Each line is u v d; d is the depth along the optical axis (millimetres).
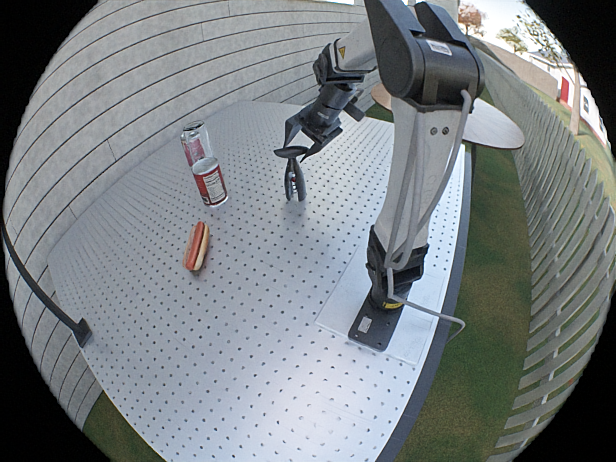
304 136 910
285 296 476
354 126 960
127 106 777
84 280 490
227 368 376
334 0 1738
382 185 694
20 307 360
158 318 437
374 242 362
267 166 780
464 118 189
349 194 676
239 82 1288
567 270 832
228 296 477
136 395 313
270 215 629
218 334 427
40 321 515
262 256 544
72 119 555
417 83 171
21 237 420
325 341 411
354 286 469
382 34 179
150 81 819
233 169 782
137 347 386
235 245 567
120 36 554
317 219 613
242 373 371
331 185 700
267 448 277
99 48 496
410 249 212
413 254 349
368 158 791
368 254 383
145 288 486
